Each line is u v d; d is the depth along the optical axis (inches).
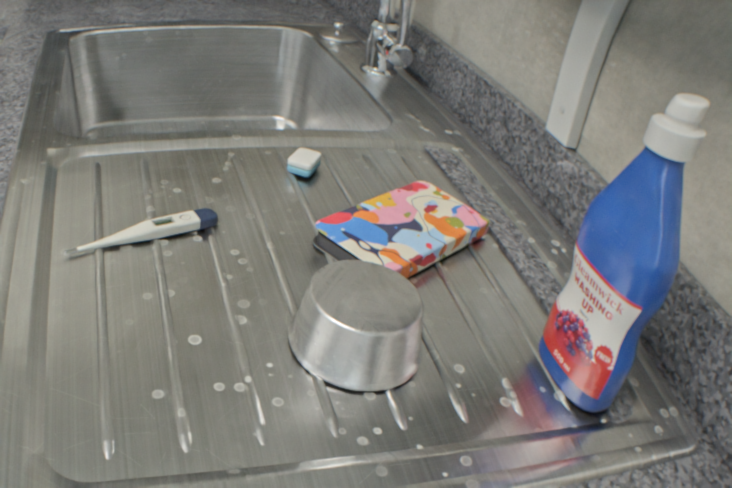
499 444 15.12
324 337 16.06
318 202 22.36
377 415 16.00
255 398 16.15
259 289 19.05
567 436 15.29
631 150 17.87
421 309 16.04
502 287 19.63
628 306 13.10
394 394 16.32
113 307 18.43
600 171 19.92
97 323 17.89
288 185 23.07
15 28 37.60
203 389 16.46
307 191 22.83
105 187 22.77
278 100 40.54
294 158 23.17
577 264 14.59
